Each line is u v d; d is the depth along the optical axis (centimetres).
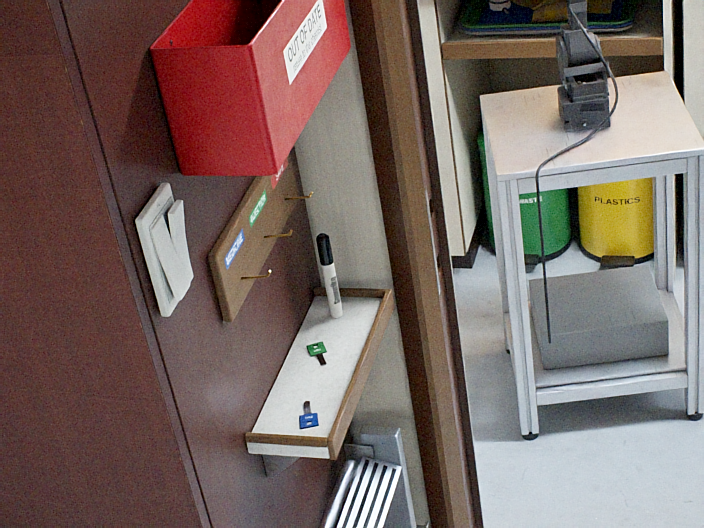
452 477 204.1
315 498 185.9
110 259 126.9
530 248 360.1
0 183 124.8
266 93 131.2
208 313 146.9
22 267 130.5
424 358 190.5
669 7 303.0
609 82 289.6
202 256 144.9
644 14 324.3
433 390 193.6
